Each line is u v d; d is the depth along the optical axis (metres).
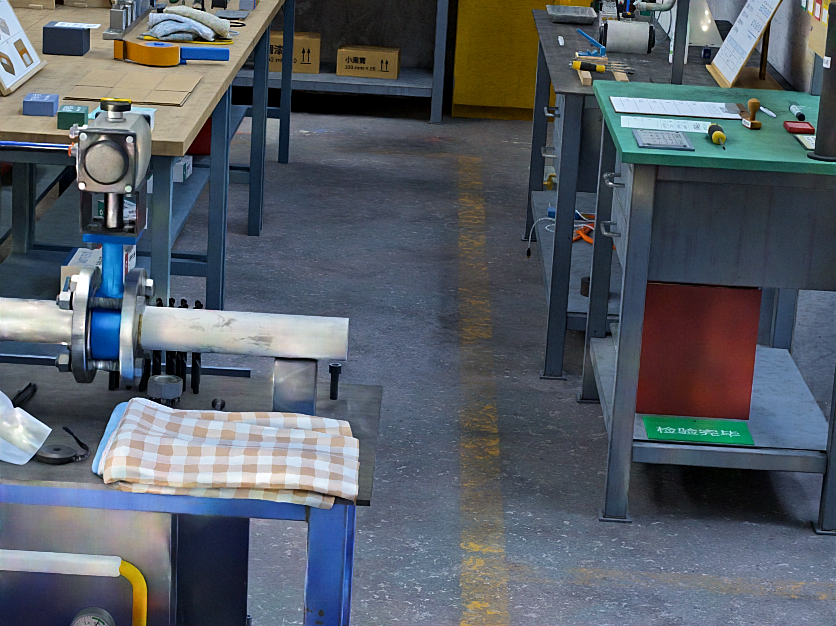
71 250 5.688
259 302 6.477
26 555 3.337
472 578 4.440
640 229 4.646
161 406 2.909
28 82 5.295
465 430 5.389
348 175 8.414
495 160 8.889
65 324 2.947
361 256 7.122
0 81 5.063
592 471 5.140
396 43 10.211
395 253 7.190
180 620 3.590
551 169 8.565
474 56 9.754
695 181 4.621
